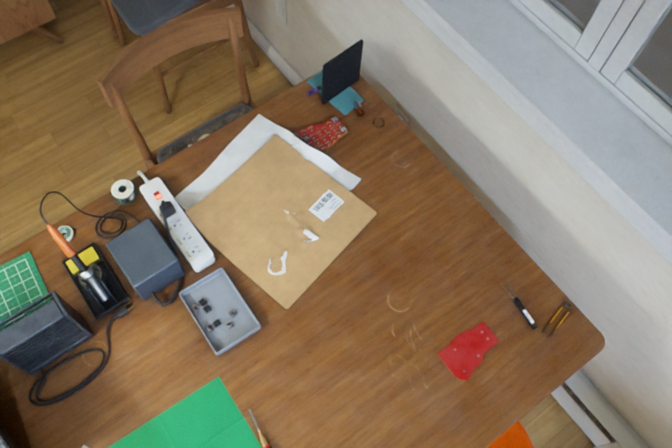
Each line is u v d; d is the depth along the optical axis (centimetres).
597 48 136.3
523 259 141.7
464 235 143.9
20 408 126.5
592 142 134.5
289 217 144.2
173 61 258.6
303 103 158.6
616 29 129.5
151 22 207.6
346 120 156.6
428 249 142.4
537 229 165.4
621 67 134.0
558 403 203.2
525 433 154.9
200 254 137.3
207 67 257.6
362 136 154.7
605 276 152.0
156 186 144.2
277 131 154.7
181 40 172.3
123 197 143.4
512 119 148.6
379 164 151.5
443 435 125.5
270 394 128.4
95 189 233.3
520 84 140.6
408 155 152.6
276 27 237.8
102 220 143.7
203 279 136.4
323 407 127.5
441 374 130.6
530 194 159.3
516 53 144.3
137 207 145.7
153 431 125.0
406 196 147.9
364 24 181.8
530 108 139.7
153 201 142.5
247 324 134.0
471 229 144.6
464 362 131.5
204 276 138.9
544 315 136.3
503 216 176.1
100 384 128.7
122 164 237.9
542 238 165.8
